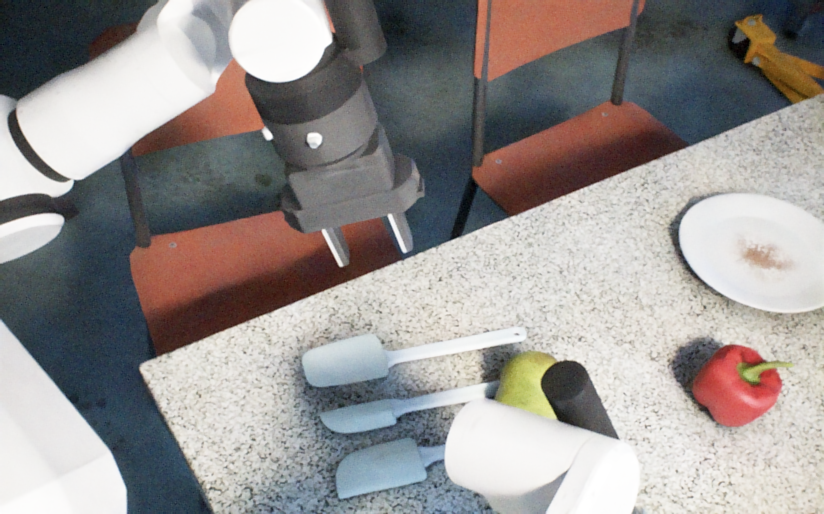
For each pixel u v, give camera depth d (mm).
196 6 759
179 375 1050
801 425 1077
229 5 699
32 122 742
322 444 1008
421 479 986
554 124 2571
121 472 1791
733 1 3032
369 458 993
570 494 622
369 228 1621
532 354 1018
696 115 2643
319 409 1036
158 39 721
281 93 740
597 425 699
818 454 1054
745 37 2785
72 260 2117
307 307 1128
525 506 664
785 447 1056
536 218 1260
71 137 740
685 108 2660
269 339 1092
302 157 779
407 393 1059
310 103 743
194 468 979
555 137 1827
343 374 1053
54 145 743
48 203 748
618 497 647
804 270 1226
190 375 1052
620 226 1263
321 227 846
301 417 1027
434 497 978
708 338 1148
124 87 729
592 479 625
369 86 2612
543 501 647
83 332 1992
